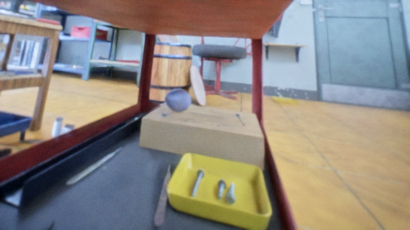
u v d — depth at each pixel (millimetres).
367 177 686
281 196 287
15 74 874
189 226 245
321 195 573
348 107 1877
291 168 709
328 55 2147
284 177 650
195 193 293
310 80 2136
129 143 456
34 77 859
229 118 505
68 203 267
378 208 536
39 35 877
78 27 2616
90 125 477
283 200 273
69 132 418
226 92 2096
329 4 2248
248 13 308
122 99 1553
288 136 1018
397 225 482
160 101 1451
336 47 2150
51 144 379
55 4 343
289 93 2163
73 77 2532
